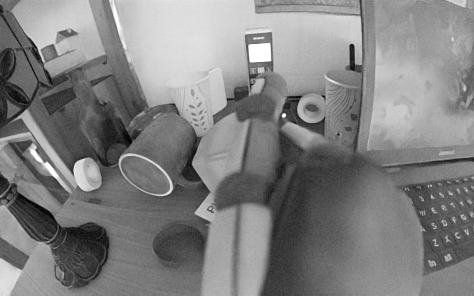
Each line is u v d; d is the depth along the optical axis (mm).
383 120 181
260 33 265
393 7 130
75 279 144
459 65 135
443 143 178
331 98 248
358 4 294
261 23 364
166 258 179
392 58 153
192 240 195
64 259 142
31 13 327
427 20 126
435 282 96
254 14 353
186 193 251
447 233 123
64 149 263
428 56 142
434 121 170
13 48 62
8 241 515
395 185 189
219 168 176
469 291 73
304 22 350
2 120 58
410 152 191
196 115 323
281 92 68
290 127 67
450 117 163
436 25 125
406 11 128
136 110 493
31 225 115
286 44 388
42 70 99
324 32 356
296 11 328
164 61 442
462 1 200
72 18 357
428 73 150
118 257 180
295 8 323
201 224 211
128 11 357
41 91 239
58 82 273
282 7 326
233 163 53
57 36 325
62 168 272
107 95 417
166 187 234
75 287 141
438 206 150
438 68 144
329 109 263
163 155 216
